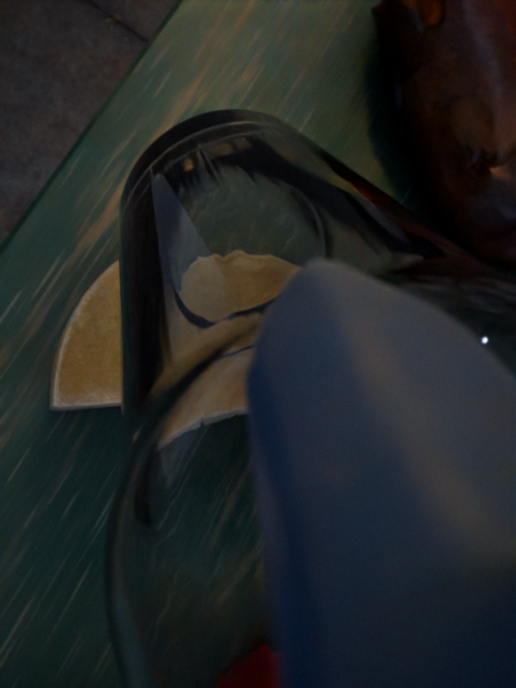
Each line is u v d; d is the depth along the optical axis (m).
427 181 0.274
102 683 0.227
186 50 0.269
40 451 0.231
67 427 0.235
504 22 0.250
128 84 0.259
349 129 0.288
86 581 0.230
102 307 0.216
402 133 0.296
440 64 0.259
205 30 0.273
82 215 0.247
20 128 0.782
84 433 0.236
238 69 0.275
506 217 0.251
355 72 0.293
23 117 0.785
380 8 0.286
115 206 0.251
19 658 0.220
